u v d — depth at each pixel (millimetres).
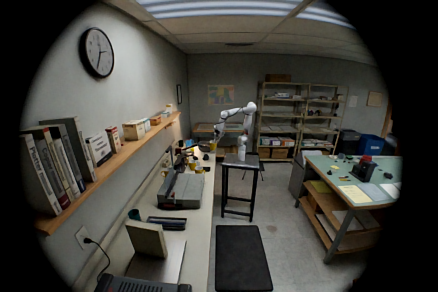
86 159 644
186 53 3498
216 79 3768
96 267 908
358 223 1618
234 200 2857
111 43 1069
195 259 990
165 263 914
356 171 1762
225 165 2133
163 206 1415
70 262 739
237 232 2233
